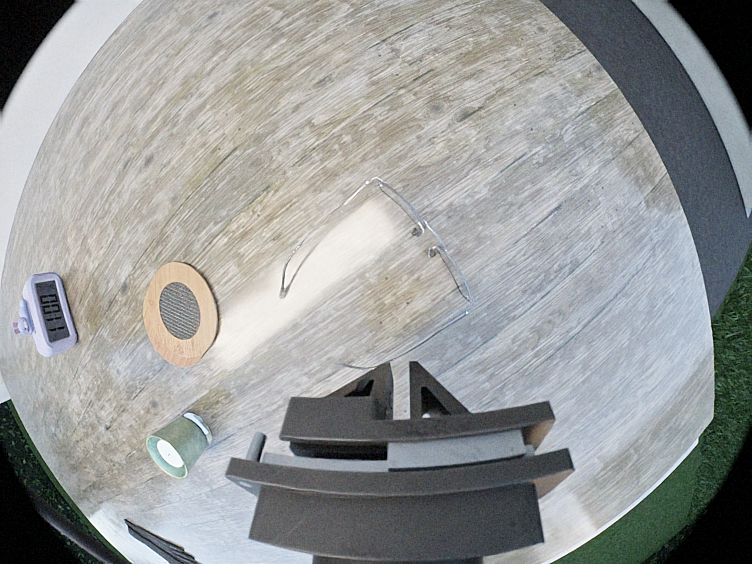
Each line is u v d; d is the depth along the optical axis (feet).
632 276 0.755
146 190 0.862
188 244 0.869
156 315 0.894
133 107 0.827
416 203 0.796
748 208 2.491
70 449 1.211
